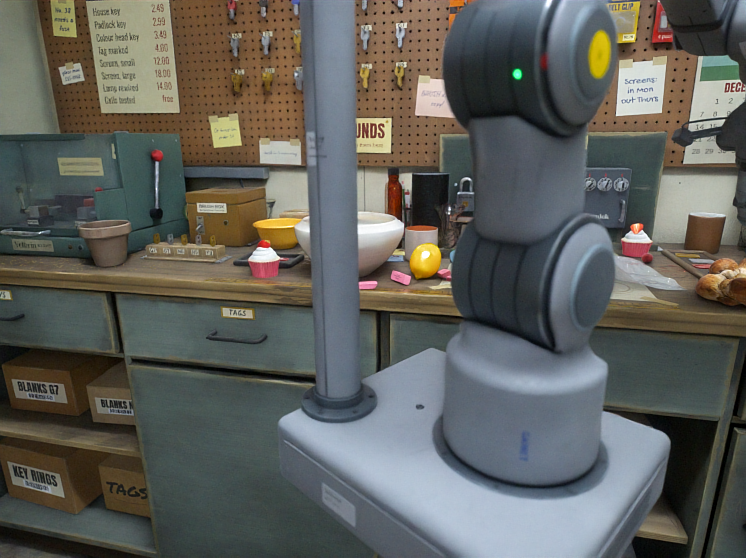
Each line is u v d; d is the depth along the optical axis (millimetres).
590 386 417
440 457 477
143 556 1425
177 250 1222
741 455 885
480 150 391
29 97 1640
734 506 913
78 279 1118
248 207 1385
